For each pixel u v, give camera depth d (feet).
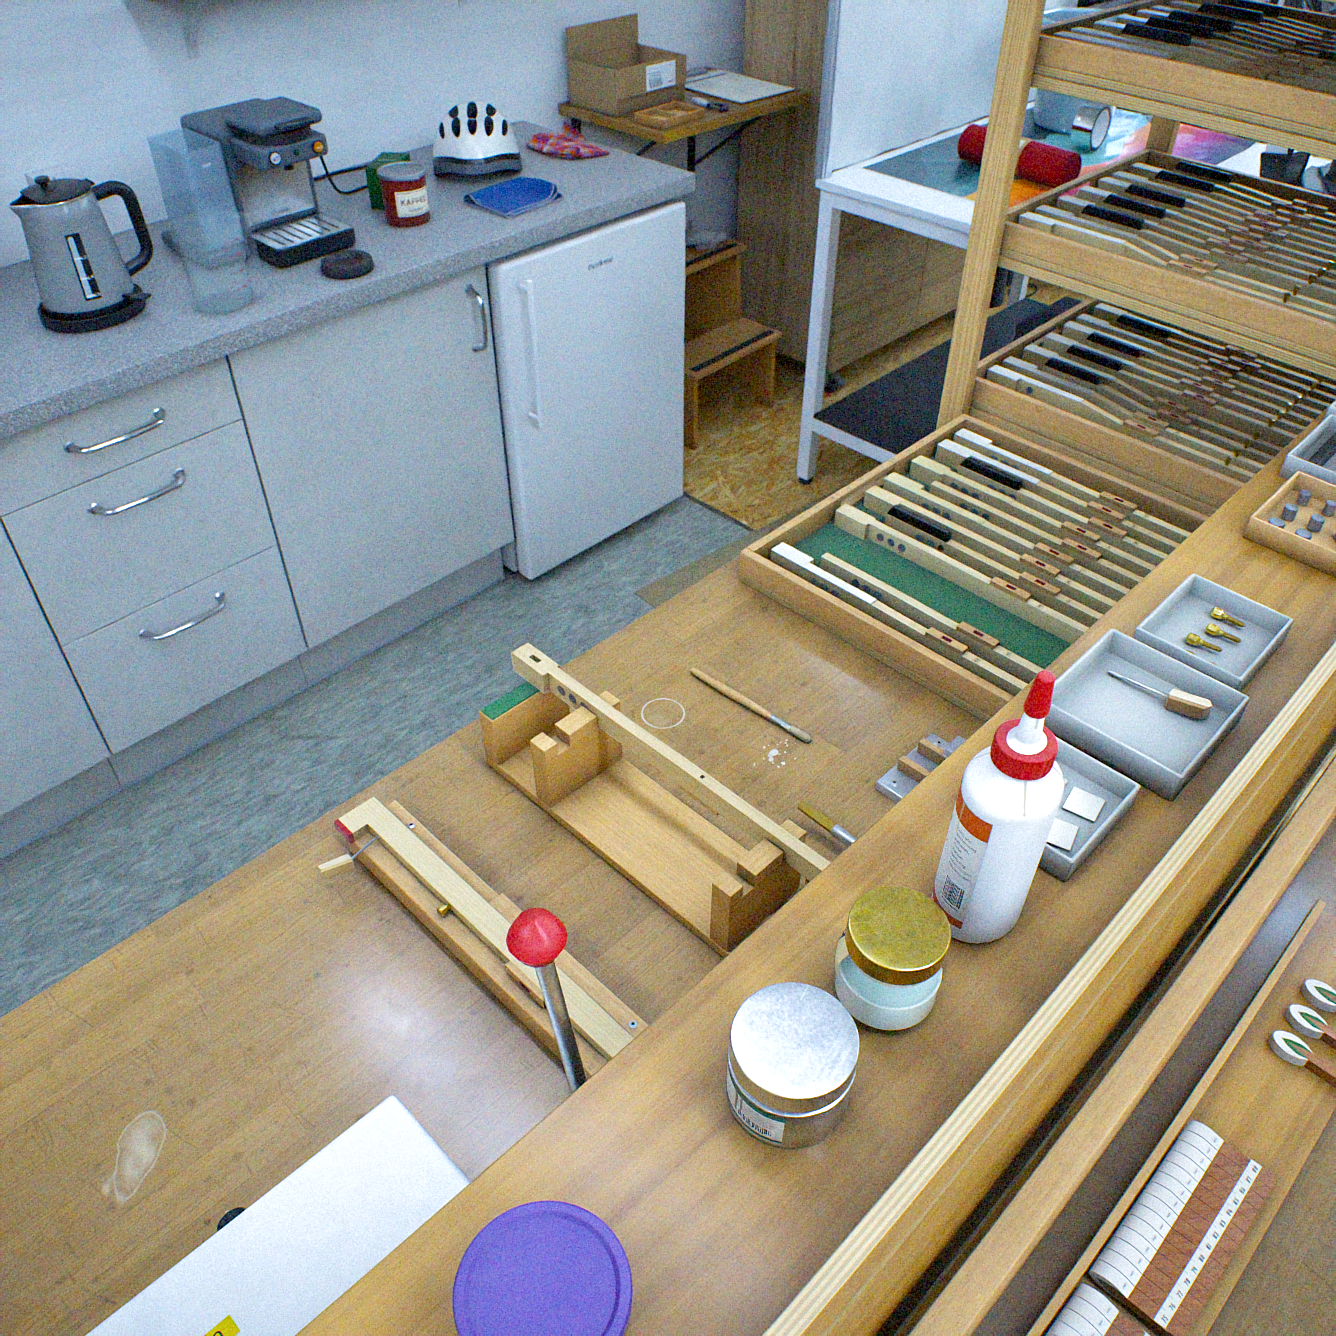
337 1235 2.124
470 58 8.594
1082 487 4.930
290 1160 2.785
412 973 3.204
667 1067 1.934
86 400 5.740
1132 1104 2.605
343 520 7.521
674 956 3.251
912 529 4.700
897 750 3.880
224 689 7.469
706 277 11.189
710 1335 1.609
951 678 3.998
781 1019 1.811
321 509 7.344
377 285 6.682
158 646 6.931
